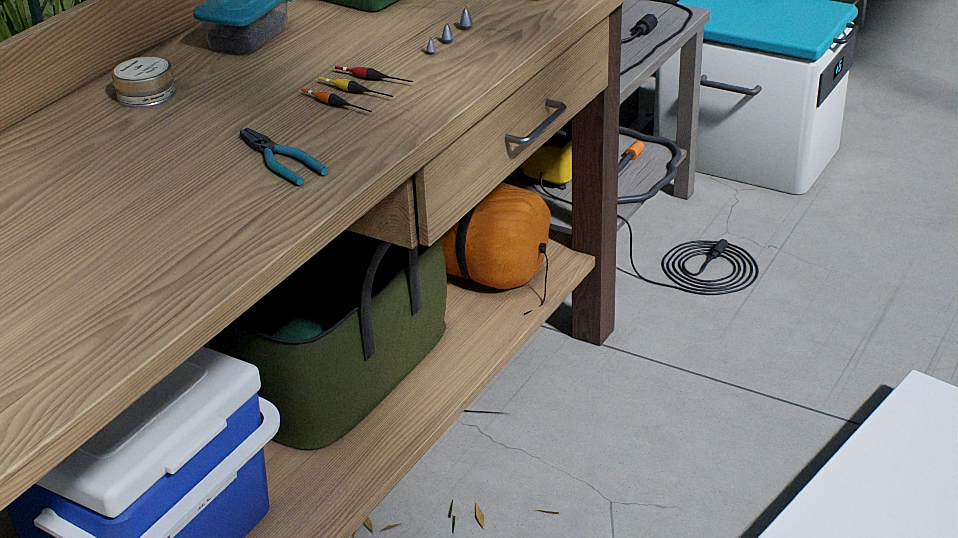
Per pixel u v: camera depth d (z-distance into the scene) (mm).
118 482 1781
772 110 3229
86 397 1438
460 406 2340
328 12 2303
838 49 3227
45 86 2023
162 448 1839
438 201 2007
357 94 2030
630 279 3037
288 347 2133
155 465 1826
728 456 2527
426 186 1964
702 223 3224
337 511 2125
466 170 2059
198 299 1585
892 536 2240
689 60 3117
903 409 2511
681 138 3236
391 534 2391
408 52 2151
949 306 2900
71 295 1603
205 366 1984
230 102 2025
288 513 2126
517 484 2486
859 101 3726
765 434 2575
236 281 1614
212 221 1734
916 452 2410
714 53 3233
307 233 1703
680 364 2768
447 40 2166
